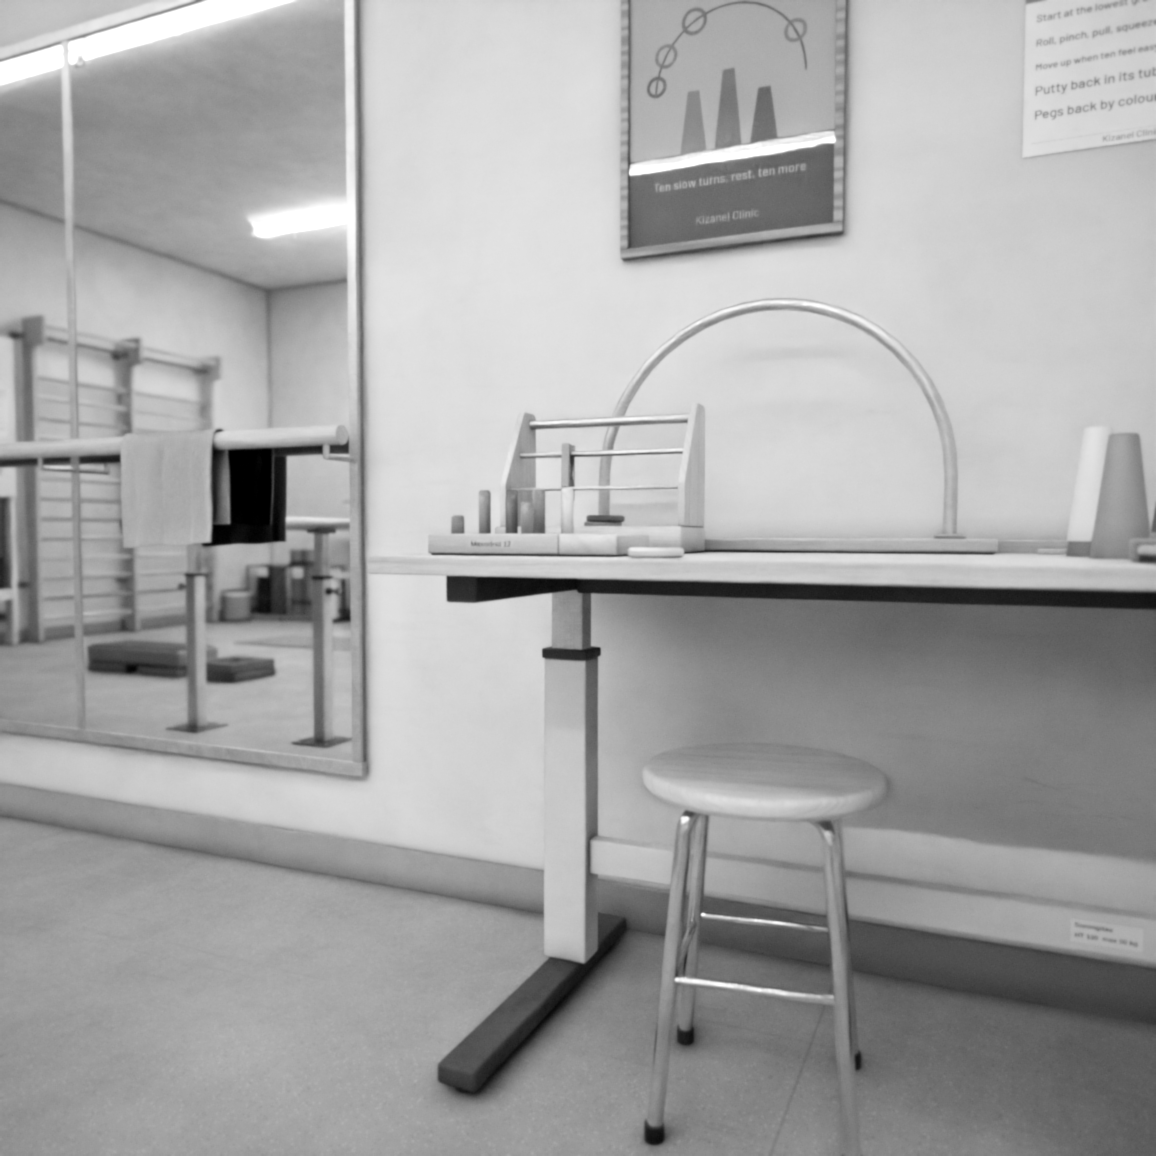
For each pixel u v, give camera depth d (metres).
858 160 1.665
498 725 2.005
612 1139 1.236
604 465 1.743
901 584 1.028
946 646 1.639
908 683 1.667
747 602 1.777
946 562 1.046
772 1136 1.243
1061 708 1.571
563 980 1.585
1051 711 1.577
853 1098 1.163
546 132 1.904
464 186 1.985
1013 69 1.561
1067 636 1.563
